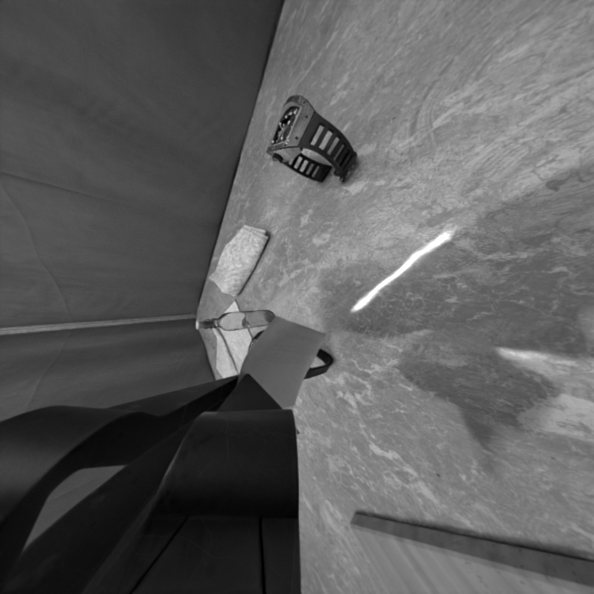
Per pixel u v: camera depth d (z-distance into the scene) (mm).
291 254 215
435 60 106
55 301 424
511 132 83
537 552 74
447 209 100
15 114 215
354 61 150
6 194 262
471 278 92
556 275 73
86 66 214
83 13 189
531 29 79
